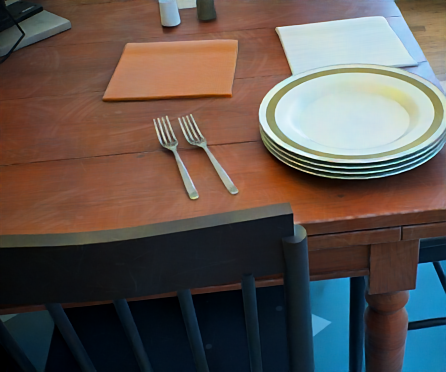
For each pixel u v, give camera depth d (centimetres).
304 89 103.9
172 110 109.1
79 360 77.9
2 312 95.4
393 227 88.1
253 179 93.4
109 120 107.6
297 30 129.2
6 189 94.2
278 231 67.2
